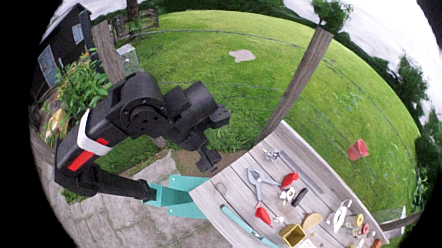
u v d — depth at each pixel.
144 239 0.544
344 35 21.776
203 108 0.182
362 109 2.687
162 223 0.748
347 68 5.297
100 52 0.329
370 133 2.069
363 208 0.321
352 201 0.388
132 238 0.485
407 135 2.897
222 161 1.330
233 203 0.447
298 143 0.605
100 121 0.083
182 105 0.158
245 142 1.509
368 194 1.059
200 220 0.873
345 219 0.372
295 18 21.733
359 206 0.345
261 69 2.737
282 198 0.448
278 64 3.112
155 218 0.760
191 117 0.178
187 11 10.037
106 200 0.632
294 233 0.348
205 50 3.029
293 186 0.525
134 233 0.542
